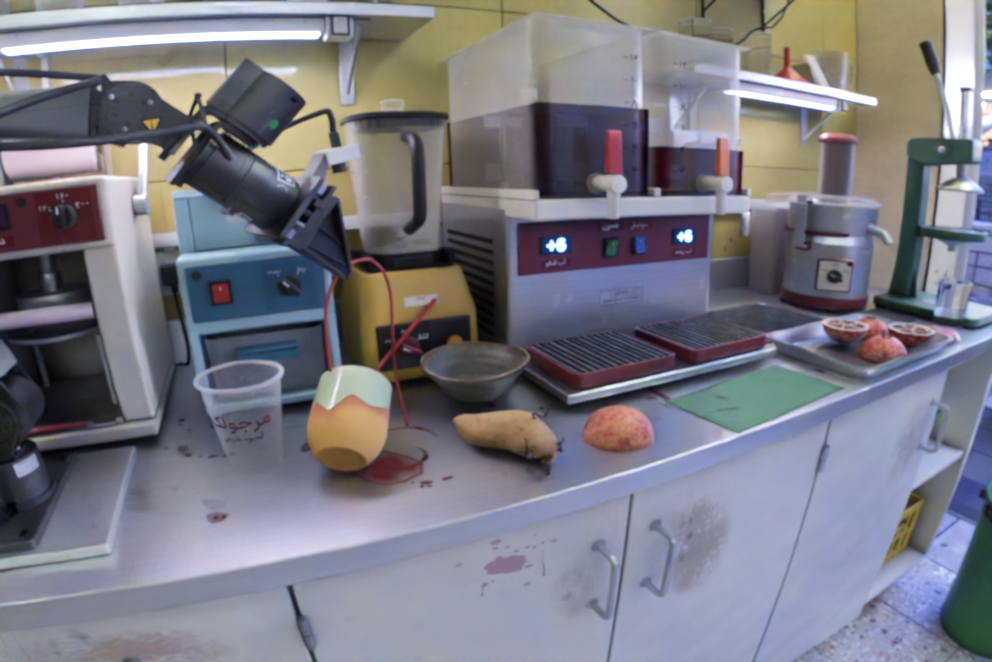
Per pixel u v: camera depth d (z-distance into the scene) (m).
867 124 1.447
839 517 0.873
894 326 0.900
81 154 0.679
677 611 0.736
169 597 0.397
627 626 0.695
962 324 0.986
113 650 0.410
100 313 0.579
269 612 0.466
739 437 0.625
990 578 0.989
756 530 0.755
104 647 0.407
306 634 0.480
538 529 0.567
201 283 0.645
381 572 0.503
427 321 0.804
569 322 0.875
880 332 0.924
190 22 0.663
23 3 0.660
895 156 1.390
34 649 0.379
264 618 0.466
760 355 0.844
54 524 0.434
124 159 0.801
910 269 1.142
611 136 0.687
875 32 1.340
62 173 0.692
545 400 0.753
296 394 0.737
